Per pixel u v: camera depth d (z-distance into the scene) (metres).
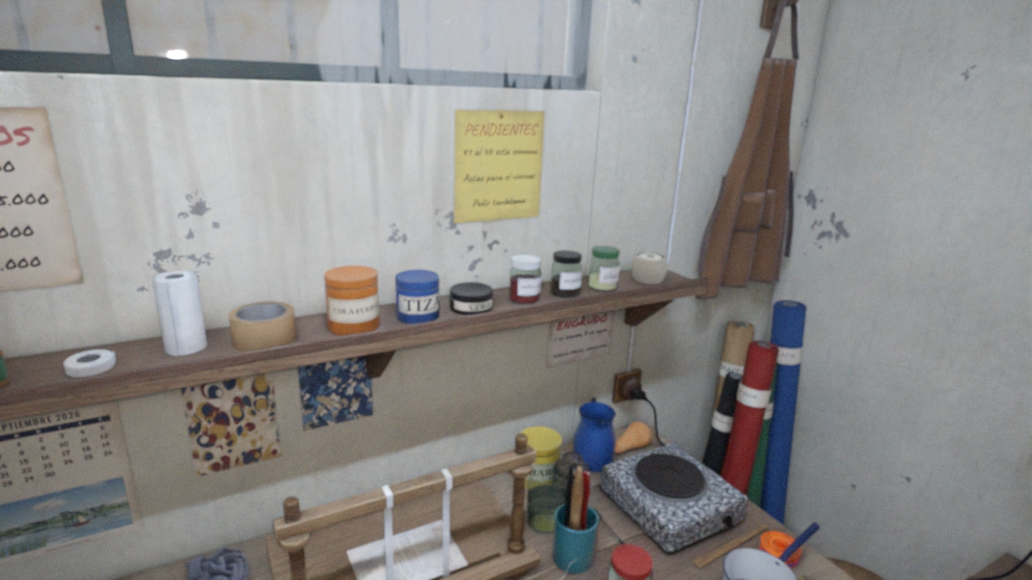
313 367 1.173
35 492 1.001
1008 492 1.339
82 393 0.835
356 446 1.278
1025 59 1.214
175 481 1.112
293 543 0.896
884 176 1.490
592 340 1.514
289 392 1.167
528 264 1.199
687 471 1.347
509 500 1.362
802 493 1.826
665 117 1.406
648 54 1.327
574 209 1.362
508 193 1.263
